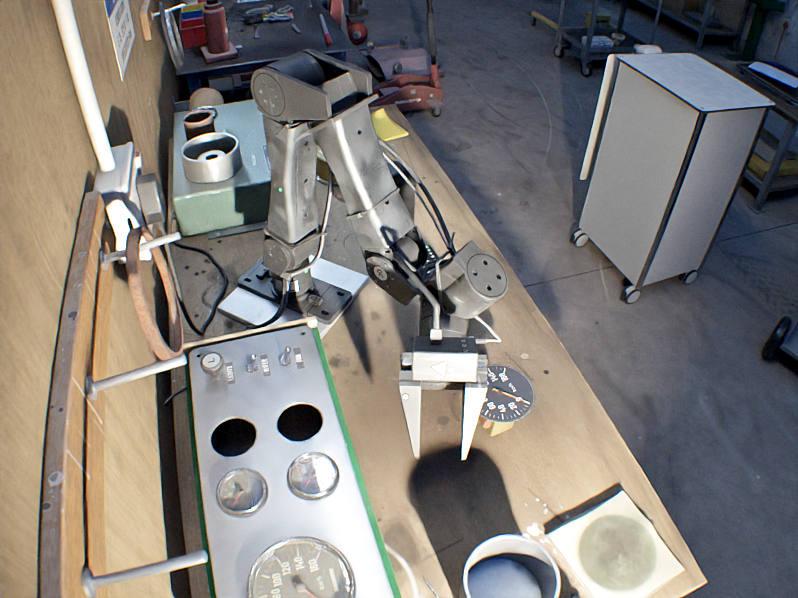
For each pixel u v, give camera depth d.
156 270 0.920
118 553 0.421
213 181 1.015
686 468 1.629
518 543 0.576
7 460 0.281
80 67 0.533
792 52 4.146
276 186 0.727
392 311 0.914
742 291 2.234
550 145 3.086
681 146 1.697
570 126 3.271
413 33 4.439
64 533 0.296
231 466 0.599
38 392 0.352
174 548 0.605
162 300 0.923
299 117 0.613
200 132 1.103
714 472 1.612
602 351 1.991
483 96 3.537
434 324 0.568
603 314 2.128
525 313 0.914
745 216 2.653
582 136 3.183
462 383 0.670
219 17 1.628
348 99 0.621
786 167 2.677
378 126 1.363
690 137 1.647
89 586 0.299
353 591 0.495
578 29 4.039
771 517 1.476
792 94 2.373
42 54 0.459
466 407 0.625
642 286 2.248
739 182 1.895
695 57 1.927
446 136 3.124
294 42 1.833
